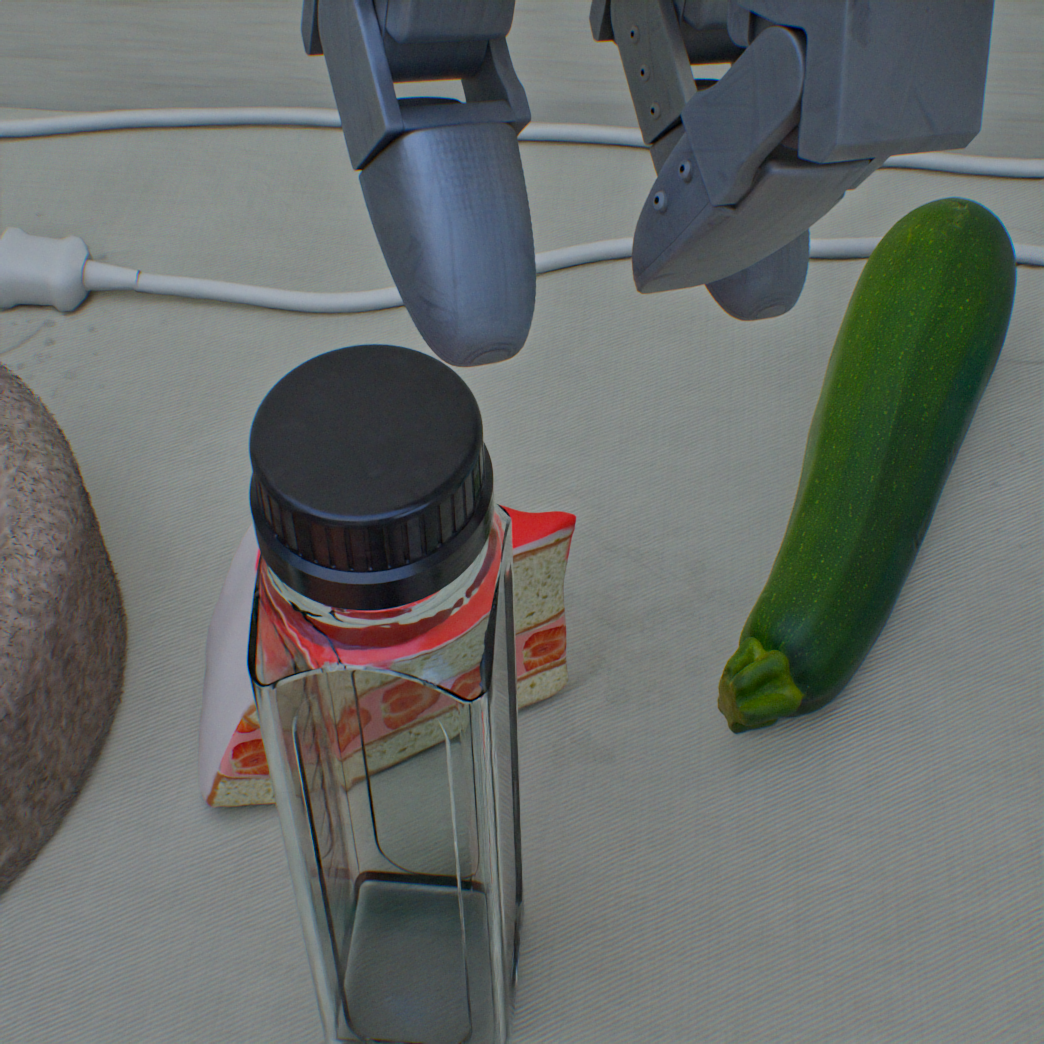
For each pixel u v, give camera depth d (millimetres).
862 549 466
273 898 440
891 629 495
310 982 425
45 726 436
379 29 252
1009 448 542
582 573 510
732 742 470
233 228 620
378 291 585
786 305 286
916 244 525
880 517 473
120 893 442
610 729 473
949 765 464
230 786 442
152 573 513
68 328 585
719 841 449
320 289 597
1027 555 512
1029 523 521
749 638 456
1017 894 438
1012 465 537
